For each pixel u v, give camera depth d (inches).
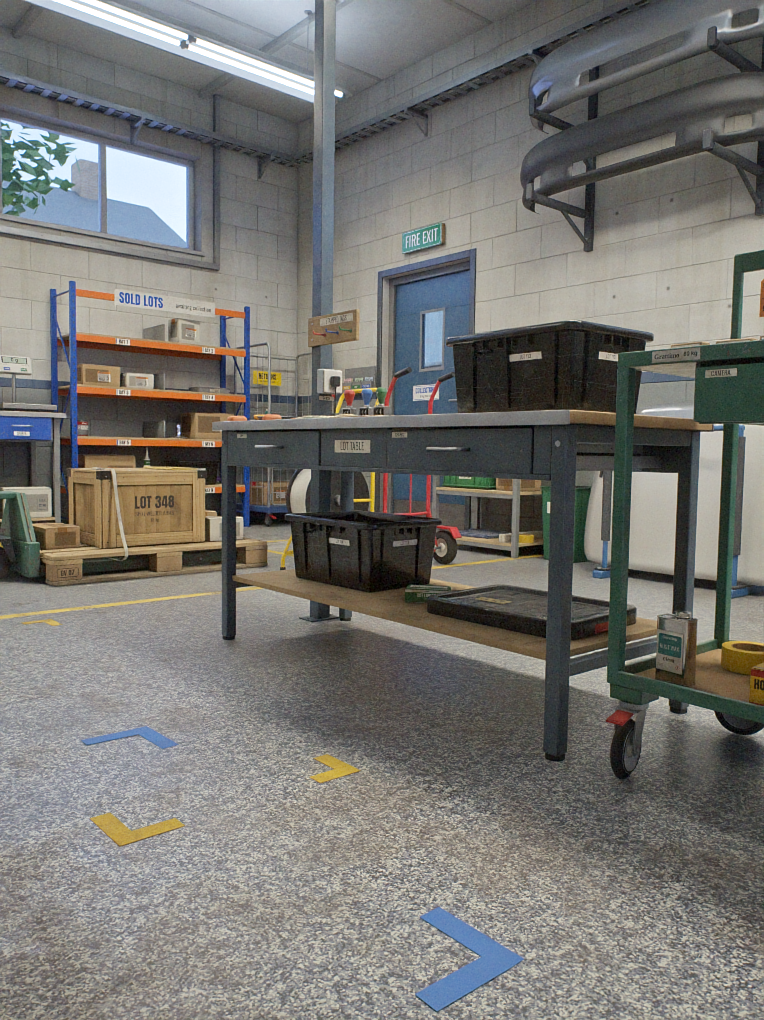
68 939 43.52
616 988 40.20
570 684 92.91
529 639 75.85
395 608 89.77
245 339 269.52
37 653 103.18
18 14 225.81
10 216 235.71
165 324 269.80
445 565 188.08
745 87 154.88
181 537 175.64
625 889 49.35
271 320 296.26
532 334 78.35
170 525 174.26
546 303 215.84
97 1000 38.77
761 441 152.72
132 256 261.05
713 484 158.61
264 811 59.23
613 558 66.20
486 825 57.53
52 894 47.86
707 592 156.55
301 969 41.31
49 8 184.19
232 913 46.18
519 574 176.03
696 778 66.45
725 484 77.20
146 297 246.29
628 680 65.53
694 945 43.82
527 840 55.40
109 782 63.93
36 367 244.02
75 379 233.87
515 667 99.90
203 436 264.22
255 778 65.12
